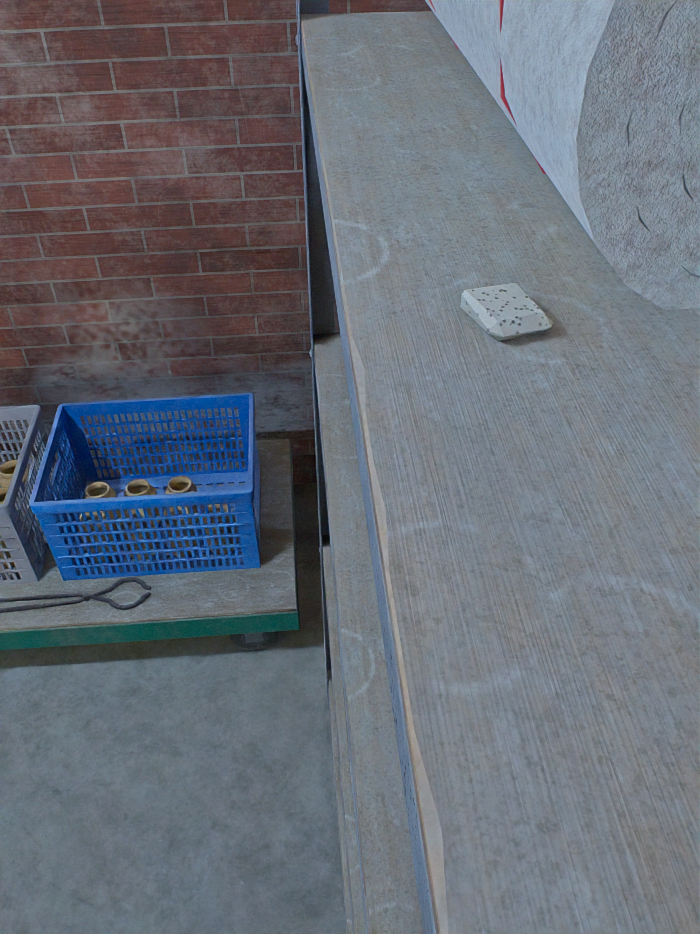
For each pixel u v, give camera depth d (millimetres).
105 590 1834
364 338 386
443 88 677
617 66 320
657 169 353
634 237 376
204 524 1782
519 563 280
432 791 218
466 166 547
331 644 1313
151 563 1854
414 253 452
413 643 255
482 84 686
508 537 289
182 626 1814
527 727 233
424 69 719
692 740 229
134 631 1811
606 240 376
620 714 236
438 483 310
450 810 214
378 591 307
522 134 473
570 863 204
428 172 539
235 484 2107
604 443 328
